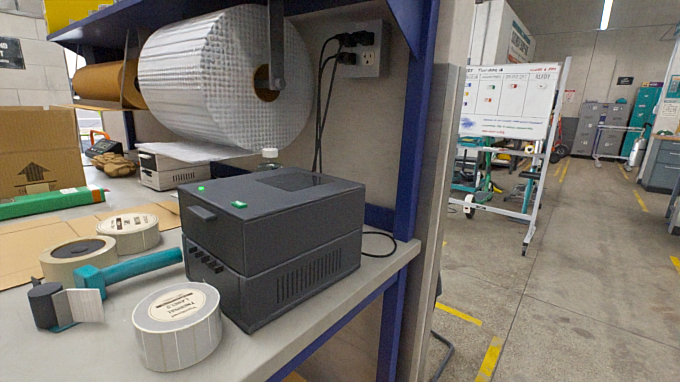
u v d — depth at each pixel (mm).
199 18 671
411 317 799
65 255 510
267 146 762
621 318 1869
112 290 505
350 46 696
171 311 378
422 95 630
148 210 853
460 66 683
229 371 365
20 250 613
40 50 2601
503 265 2452
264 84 715
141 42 1066
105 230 608
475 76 2778
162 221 782
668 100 5060
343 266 550
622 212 3869
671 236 3163
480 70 2744
